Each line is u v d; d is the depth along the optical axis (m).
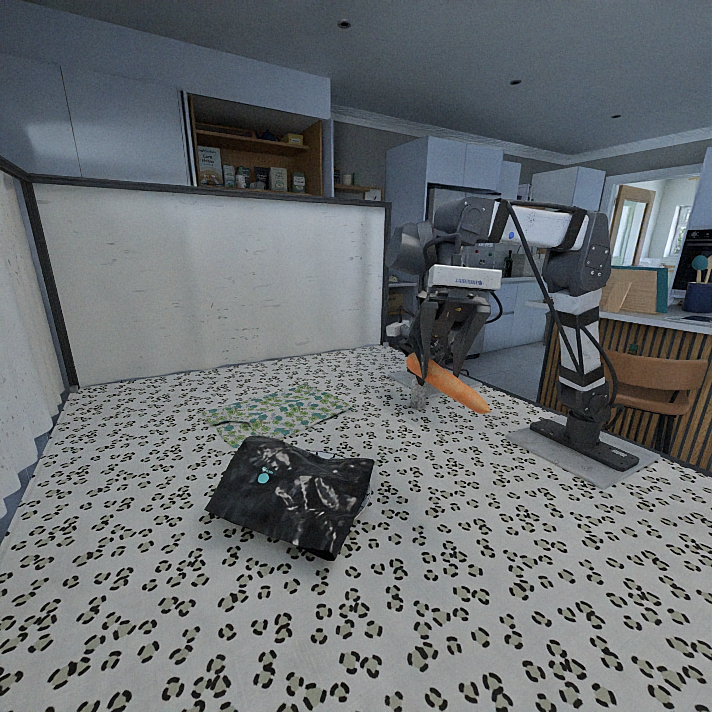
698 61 2.451
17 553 0.506
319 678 0.363
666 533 0.552
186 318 1.202
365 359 1.390
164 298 1.155
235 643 0.394
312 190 3.077
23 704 0.341
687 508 0.606
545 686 0.358
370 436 0.827
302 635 0.403
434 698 0.348
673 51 2.330
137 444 0.785
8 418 0.664
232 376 1.197
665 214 6.697
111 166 2.230
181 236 1.127
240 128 3.024
